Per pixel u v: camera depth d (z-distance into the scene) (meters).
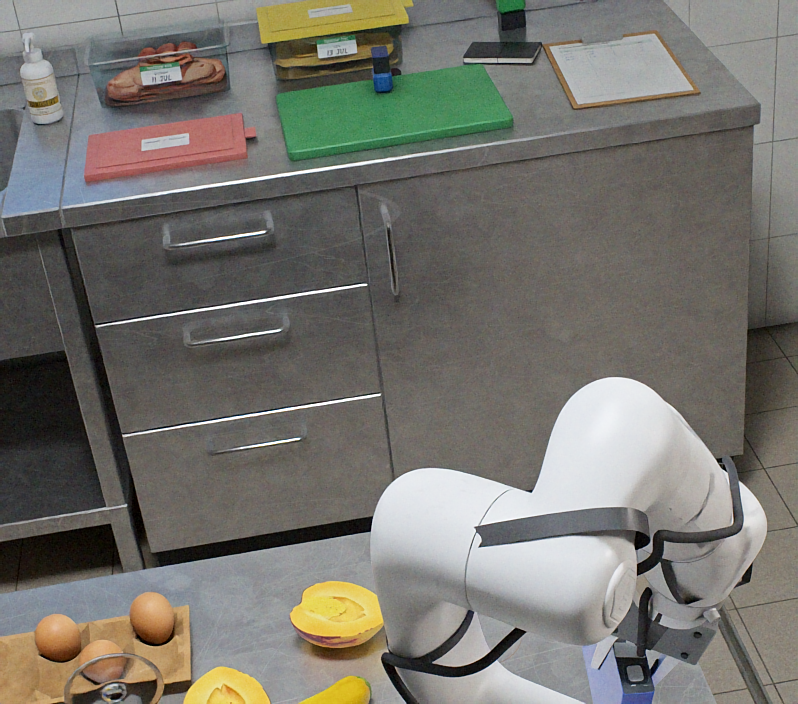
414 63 2.829
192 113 2.718
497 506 0.866
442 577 0.872
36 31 2.926
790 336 3.519
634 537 0.864
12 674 1.454
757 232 3.421
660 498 0.884
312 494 2.818
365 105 2.622
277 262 2.545
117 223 2.462
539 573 0.834
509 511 0.861
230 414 2.694
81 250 2.478
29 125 2.744
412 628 0.939
